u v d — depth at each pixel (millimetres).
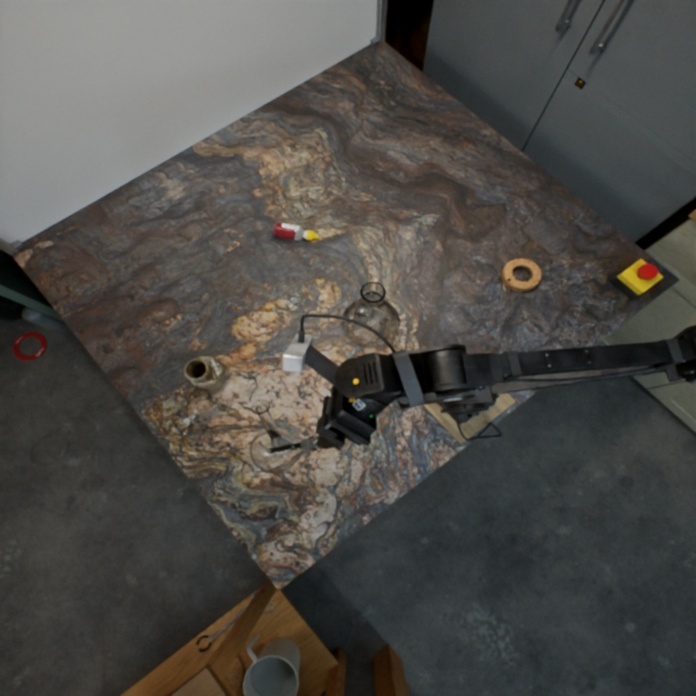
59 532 1713
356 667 1583
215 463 999
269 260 1133
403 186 1189
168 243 1149
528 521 1709
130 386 1048
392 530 1705
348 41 1264
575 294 1101
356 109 1260
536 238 1144
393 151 1220
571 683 1565
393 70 1297
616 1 926
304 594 1647
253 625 1205
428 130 1238
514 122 1357
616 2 927
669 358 623
